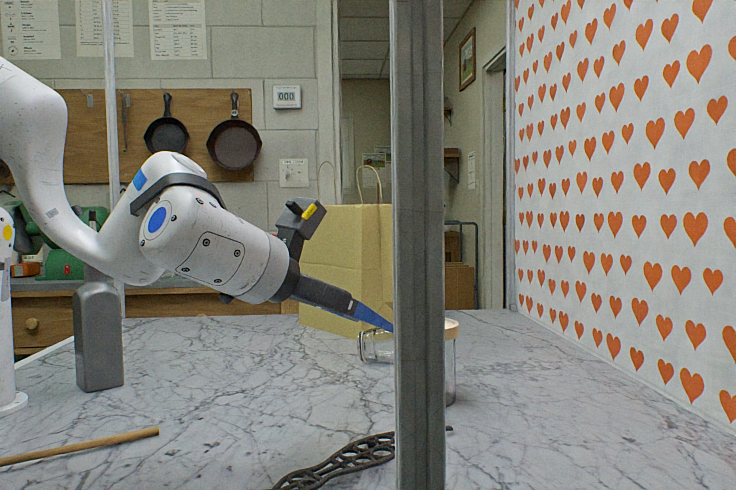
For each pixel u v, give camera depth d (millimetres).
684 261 794
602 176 1037
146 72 2172
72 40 2149
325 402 843
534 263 1409
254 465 638
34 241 1763
